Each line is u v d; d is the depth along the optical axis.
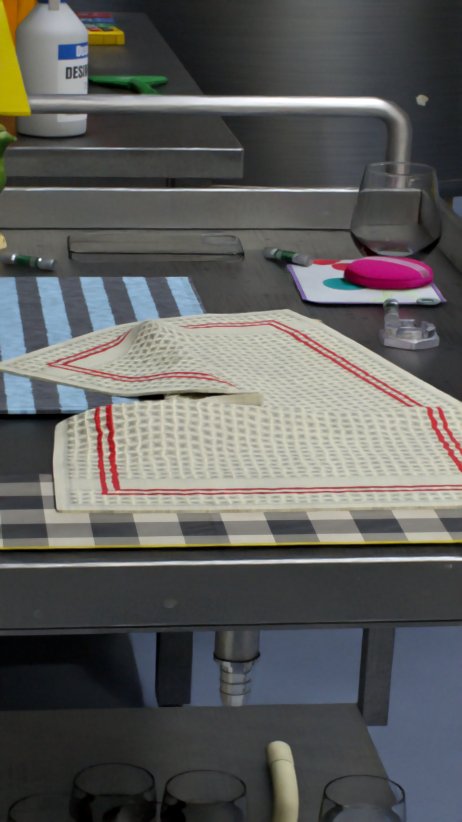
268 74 3.708
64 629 1.311
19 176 2.412
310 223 2.286
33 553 1.423
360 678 2.504
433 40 3.758
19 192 2.235
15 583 1.295
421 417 1.684
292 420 1.655
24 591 1.297
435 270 2.145
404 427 1.671
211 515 1.493
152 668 2.917
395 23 3.713
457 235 2.145
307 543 1.447
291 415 1.658
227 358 1.818
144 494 1.522
